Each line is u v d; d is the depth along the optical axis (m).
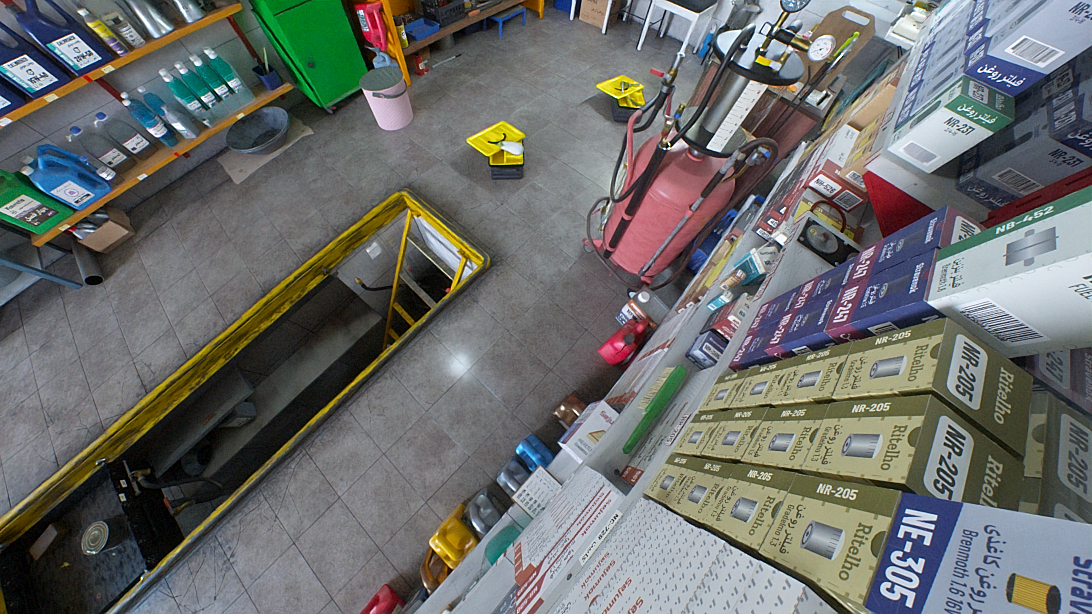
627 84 2.133
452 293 1.611
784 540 0.185
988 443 0.156
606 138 2.152
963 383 0.171
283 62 2.042
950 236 0.240
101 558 1.207
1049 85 0.381
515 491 1.020
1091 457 0.149
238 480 2.440
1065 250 0.147
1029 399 0.166
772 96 1.343
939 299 0.204
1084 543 0.086
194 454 2.117
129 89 1.558
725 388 0.420
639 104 2.138
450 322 1.593
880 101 0.777
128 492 1.299
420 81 2.439
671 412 0.744
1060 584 0.085
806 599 0.148
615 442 0.755
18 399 1.373
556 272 1.710
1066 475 0.146
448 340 1.556
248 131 2.111
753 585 0.176
